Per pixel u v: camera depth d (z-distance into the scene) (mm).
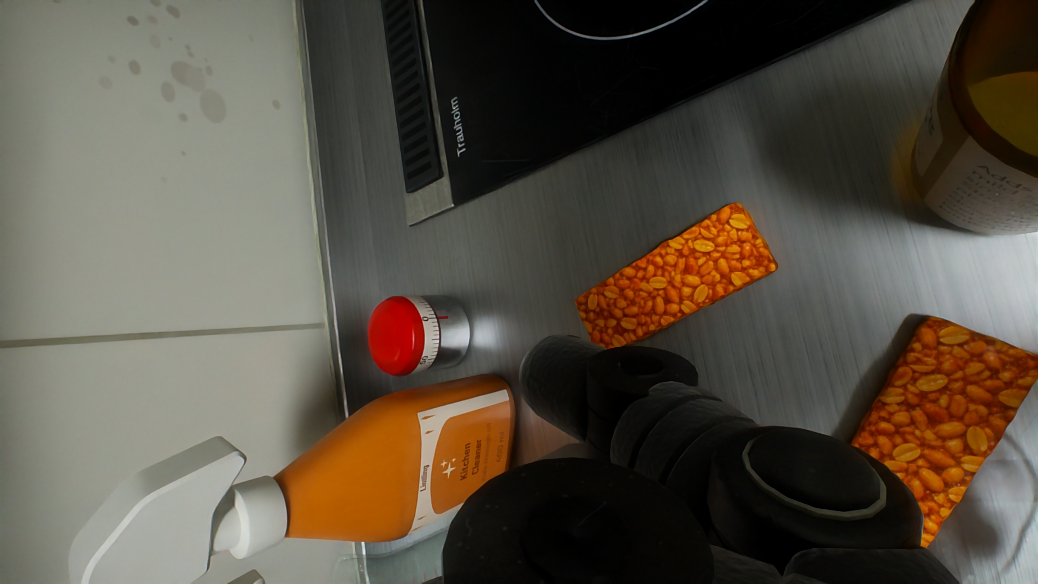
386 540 274
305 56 449
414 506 278
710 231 259
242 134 394
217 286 352
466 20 386
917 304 217
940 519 200
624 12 302
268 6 440
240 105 398
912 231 218
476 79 378
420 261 420
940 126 139
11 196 273
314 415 390
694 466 75
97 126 314
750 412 259
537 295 345
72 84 308
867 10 226
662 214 291
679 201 284
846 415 232
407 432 271
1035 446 193
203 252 350
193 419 321
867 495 59
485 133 371
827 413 237
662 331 289
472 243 384
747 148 262
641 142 299
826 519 58
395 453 264
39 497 254
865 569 50
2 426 249
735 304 265
